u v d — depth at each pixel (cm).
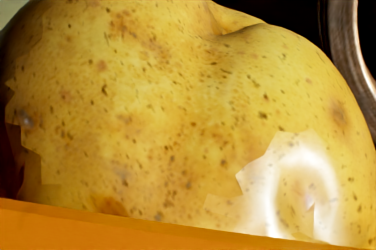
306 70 11.9
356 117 12.3
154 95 11.1
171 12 12.0
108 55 11.4
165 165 10.8
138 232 7.7
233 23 13.8
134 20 11.7
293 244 8.1
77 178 10.7
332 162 11.4
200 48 11.9
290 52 12.0
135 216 10.6
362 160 12.0
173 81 11.3
